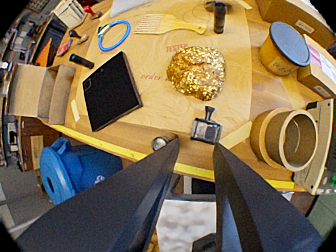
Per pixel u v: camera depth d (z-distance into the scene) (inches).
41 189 53.73
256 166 8.47
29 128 38.75
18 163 34.70
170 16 9.31
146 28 10.14
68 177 24.30
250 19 7.56
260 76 8.04
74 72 13.07
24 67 8.61
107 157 43.69
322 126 4.56
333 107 3.38
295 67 5.12
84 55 12.68
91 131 12.37
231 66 8.62
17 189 36.39
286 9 3.93
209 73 7.88
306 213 28.30
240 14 7.75
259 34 7.57
